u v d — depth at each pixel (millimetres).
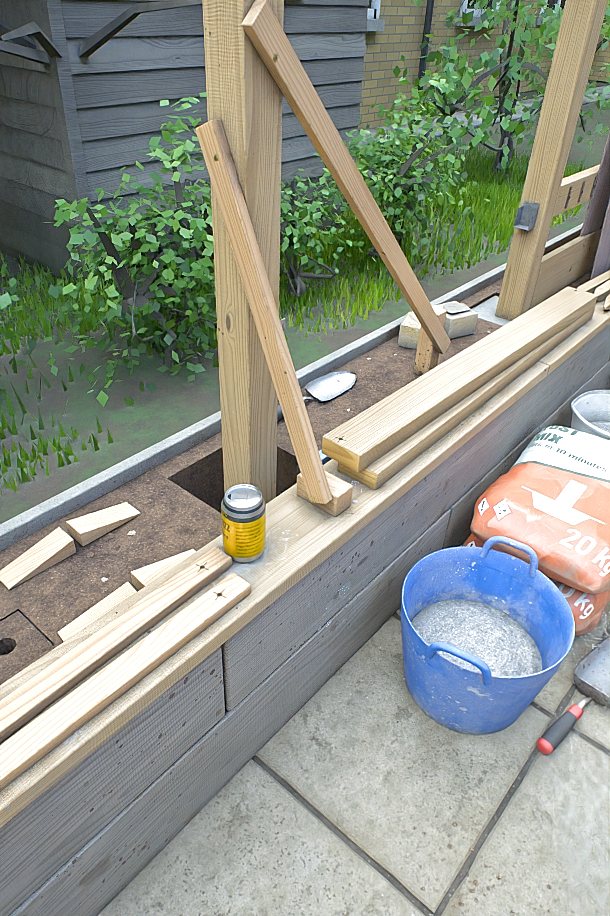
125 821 931
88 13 2397
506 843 1095
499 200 4317
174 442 1314
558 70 1604
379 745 1230
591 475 1502
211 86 873
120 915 991
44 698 783
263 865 1055
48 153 2671
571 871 1065
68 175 2622
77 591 1021
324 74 3426
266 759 1199
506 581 1353
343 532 1071
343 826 1108
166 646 850
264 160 916
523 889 1040
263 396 1141
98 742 781
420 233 3912
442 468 1340
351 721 1268
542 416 1776
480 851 1085
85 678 828
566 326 1676
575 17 1534
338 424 1448
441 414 1305
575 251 2104
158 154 1980
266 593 956
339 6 3320
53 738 742
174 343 2513
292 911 1004
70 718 762
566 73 1596
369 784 1169
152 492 1234
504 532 1387
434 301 1967
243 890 1025
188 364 2286
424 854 1078
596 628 1479
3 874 767
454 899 1024
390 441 1181
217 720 1029
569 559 1321
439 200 3035
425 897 1025
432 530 1450
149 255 2251
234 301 1029
